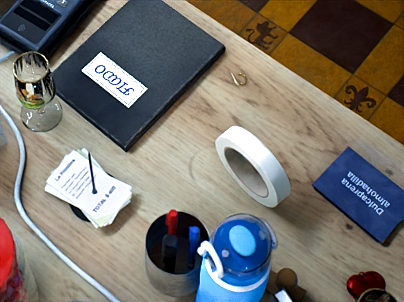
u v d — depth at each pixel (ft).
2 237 3.239
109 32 4.395
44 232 3.920
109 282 3.796
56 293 3.778
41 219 3.952
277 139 4.123
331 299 3.733
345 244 3.854
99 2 4.556
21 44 4.362
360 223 3.864
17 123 4.205
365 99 7.651
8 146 4.144
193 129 4.162
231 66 4.335
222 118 4.188
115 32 4.394
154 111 4.158
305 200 3.964
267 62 4.341
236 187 4.005
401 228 3.885
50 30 4.329
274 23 8.084
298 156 4.076
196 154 4.095
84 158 4.028
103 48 4.347
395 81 7.736
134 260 3.843
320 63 7.851
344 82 7.744
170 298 3.753
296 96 4.238
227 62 4.347
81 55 4.330
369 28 8.027
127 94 4.208
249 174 3.972
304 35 8.007
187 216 3.643
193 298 3.751
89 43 4.364
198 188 4.007
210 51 4.321
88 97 4.207
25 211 3.974
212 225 3.915
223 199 3.977
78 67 4.295
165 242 3.414
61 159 4.101
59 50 4.411
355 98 7.659
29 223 3.922
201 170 4.053
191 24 4.406
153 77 4.253
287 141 4.117
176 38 4.365
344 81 7.750
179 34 4.377
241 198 3.977
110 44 4.358
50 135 4.167
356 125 4.150
